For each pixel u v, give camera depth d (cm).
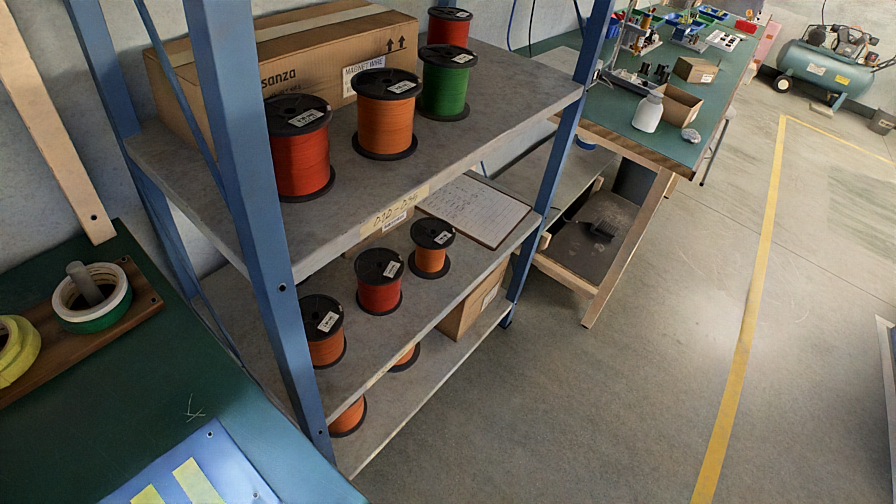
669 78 153.1
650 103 110.0
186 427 44.5
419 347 125.9
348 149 62.2
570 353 148.0
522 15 145.3
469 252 104.3
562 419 129.4
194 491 34.8
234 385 49.2
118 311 51.2
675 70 157.6
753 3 298.4
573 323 158.0
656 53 176.6
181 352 51.2
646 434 127.6
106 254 60.9
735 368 149.2
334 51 64.0
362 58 69.4
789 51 401.1
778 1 420.1
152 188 66.3
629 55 167.0
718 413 134.7
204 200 50.6
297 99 51.1
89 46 49.0
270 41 60.1
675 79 153.5
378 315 87.3
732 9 309.9
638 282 177.8
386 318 87.4
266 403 48.2
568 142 102.9
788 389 144.0
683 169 103.6
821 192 263.9
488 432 124.1
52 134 49.8
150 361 49.6
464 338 131.4
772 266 196.9
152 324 53.5
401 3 98.2
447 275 98.0
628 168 204.8
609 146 117.4
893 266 211.0
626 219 191.3
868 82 368.8
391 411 111.4
